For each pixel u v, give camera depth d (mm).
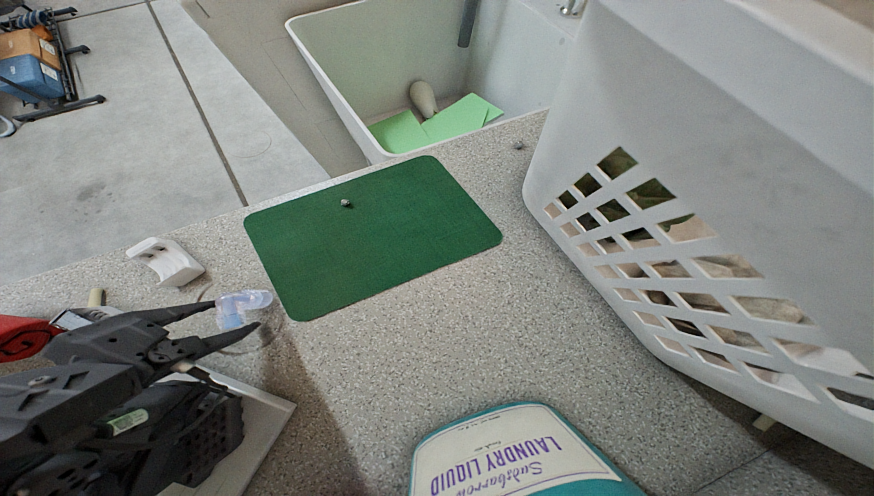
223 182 1347
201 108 1536
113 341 156
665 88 105
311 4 488
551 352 261
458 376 254
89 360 148
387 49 604
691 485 223
